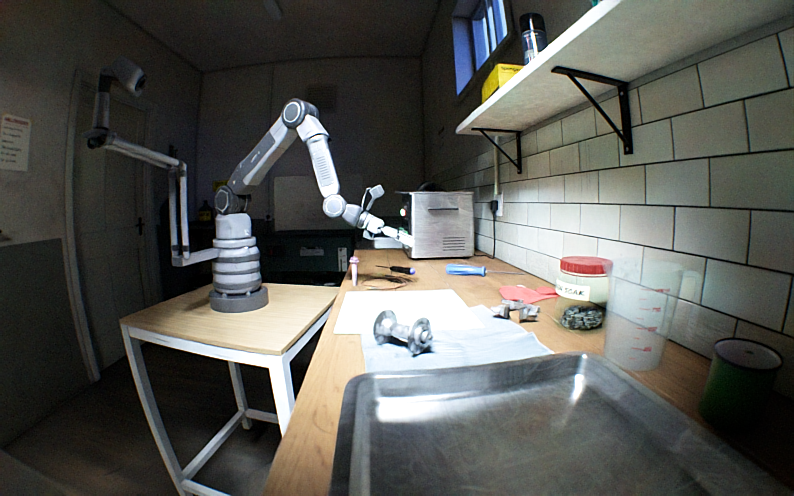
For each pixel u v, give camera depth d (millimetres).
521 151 1026
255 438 1305
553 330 529
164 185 2520
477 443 260
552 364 356
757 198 244
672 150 400
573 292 501
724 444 137
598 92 575
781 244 208
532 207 969
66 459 764
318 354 472
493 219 1260
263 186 3159
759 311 235
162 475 913
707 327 324
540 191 910
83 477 720
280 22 2257
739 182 273
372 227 794
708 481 130
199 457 956
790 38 146
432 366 431
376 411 322
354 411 277
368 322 604
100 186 1736
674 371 315
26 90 921
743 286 266
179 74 2549
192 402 1514
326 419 309
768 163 222
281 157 3144
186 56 2533
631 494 155
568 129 729
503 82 753
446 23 1954
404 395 345
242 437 1296
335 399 350
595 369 333
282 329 793
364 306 710
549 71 511
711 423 192
